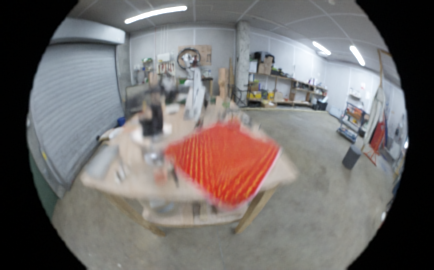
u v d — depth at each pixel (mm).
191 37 2607
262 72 3058
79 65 748
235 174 284
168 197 227
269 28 2442
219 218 577
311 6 662
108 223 510
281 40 2846
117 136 445
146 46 2463
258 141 434
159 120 446
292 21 1564
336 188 832
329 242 314
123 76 2392
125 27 1563
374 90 1074
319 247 332
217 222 552
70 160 712
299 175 1166
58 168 406
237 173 286
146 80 2645
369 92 1370
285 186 1059
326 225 500
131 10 963
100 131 1595
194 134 467
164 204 504
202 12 1823
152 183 255
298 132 2150
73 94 789
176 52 2768
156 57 2718
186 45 2700
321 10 597
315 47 2617
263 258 442
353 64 1764
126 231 530
